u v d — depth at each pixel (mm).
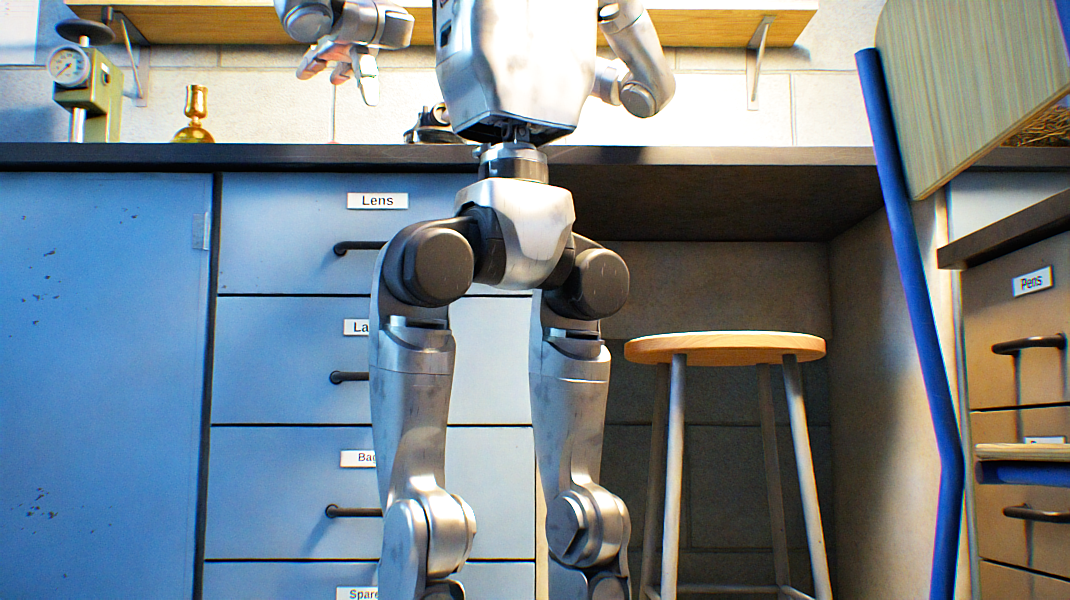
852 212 1843
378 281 1204
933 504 1572
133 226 1530
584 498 1253
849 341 1965
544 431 1314
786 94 2205
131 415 1487
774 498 1697
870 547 1847
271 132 2177
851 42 2226
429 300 1164
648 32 1430
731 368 2111
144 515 1465
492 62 1213
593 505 1247
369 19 1357
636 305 2076
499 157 1246
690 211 1837
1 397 1488
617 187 1666
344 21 1333
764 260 2094
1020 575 1296
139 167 1550
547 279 1259
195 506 1468
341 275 1525
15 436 1480
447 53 1253
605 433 2087
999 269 1354
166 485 1472
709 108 2198
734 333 1488
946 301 1547
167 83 2192
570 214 1256
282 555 1460
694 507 2066
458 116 1271
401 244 1175
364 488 1476
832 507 2069
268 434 1487
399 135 2180
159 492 1470
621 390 2101
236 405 1493
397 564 1125
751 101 2194
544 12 1258
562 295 1291
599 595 1231
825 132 2193
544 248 1225
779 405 2100
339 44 1478
